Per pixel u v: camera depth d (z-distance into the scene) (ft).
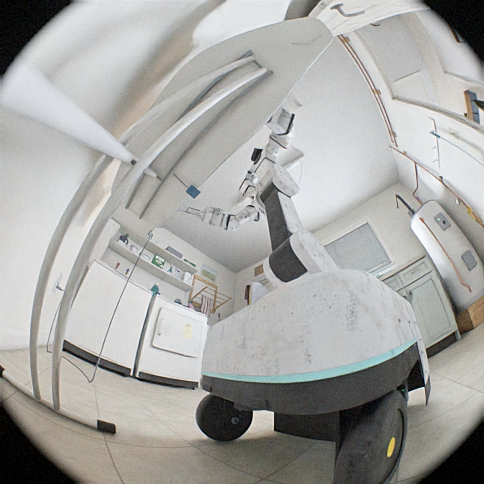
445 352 1.358
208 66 1.061
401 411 0.260
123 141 0.579
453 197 2.649
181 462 0.371
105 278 3.839
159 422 0.969
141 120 0.607
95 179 0.535
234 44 0.885
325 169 6.849
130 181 0.634
